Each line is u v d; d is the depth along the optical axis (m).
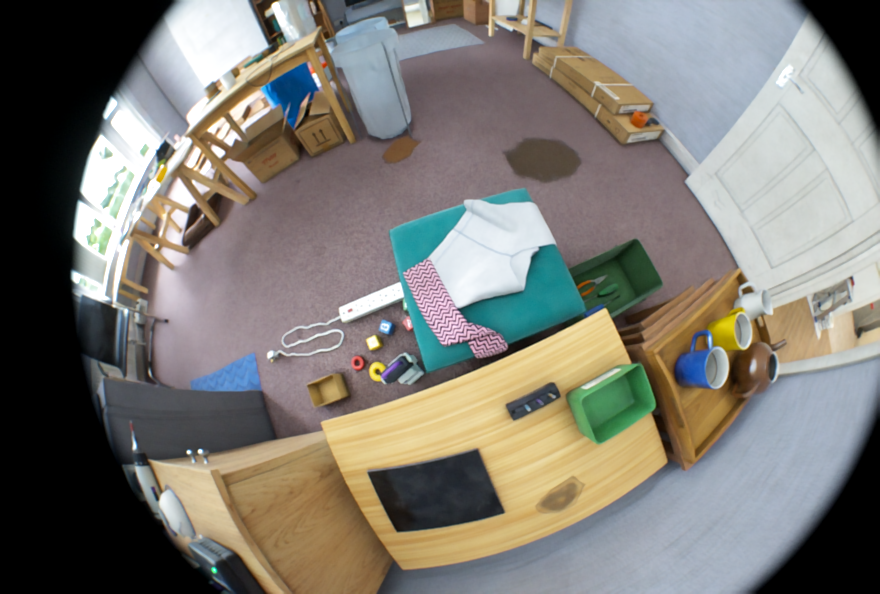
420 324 0.543
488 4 1.873
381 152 1.253
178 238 1.095
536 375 0.449
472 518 0.338
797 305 0.958
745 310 0.367
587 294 0.986
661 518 0.264
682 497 0.283
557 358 0.460
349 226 1.087
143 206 0.458
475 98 1.434
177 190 1.339
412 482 0.363
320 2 1.360
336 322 0.933
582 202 1.145
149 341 0.747
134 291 0.783
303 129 1.055
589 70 1.307
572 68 1.306
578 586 0.186
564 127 1.343
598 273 1.018
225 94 0.561
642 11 0.816
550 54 1.392
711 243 1.097
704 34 0.587
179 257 1.030
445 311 0.542
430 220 0.629
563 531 0.376
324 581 0.130
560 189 1.167
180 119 1.244
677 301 0.571
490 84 1.508
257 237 1.074
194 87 1.111
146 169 0.894
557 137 1.305
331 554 0.198
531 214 0.635
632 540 0.249
